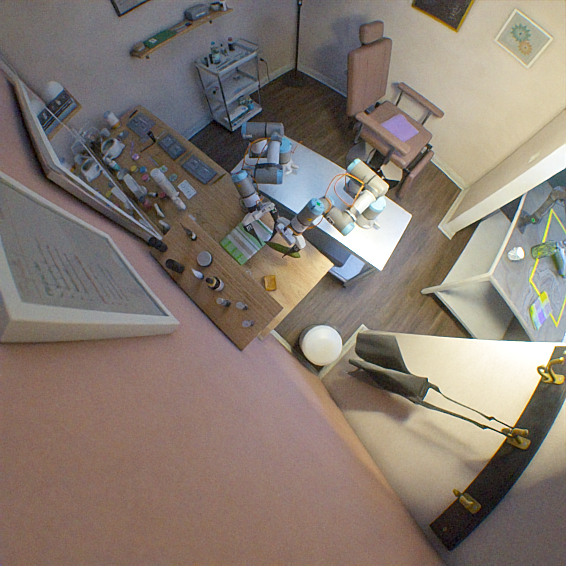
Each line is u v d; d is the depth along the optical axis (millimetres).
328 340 1549
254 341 952
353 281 1744
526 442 262
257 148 1120
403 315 1962
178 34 1123
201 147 2238
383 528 245
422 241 2067
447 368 710
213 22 1333
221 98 1851
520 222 1171
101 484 86
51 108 760
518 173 1114
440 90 1525
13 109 336
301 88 2372
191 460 165
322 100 2338
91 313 179
